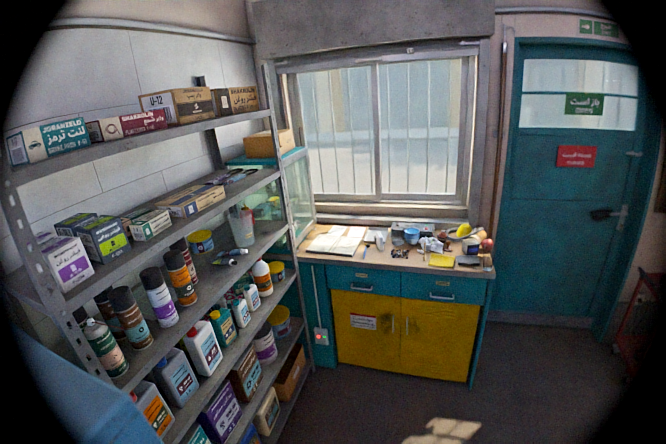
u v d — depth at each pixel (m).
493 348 2.137
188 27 1.398
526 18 1.415
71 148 0.651
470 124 1.776
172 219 1.001
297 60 1.810
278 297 1.563
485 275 1.477
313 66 1.776
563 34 1.385
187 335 1.046
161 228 0.911
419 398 1.847
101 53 0.984
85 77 0.940
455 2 1.362
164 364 0.930
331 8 1.541
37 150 0.569
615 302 1.843
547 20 1.384
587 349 1.969
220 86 1.657
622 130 1.577
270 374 1.552
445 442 1.563
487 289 1.539
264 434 1.574
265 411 1.538
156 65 1.233
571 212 1.867
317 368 2.147
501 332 2.268
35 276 0.520
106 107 1.034
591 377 1.751
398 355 1.938
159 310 0.906
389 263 1.632
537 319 2.247
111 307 0.847
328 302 1.910
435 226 1.953
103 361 0.717
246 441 1.379
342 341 2.039
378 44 1.612
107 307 0.838
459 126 1.840
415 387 1.925
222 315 1.221
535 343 2.116
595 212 1.814
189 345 1.054
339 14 1.543
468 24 1.385
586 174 1.762
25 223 0.500
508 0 1.416
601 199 1.785
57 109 0.859
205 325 1.109
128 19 1.079
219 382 1.111
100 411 0.387
